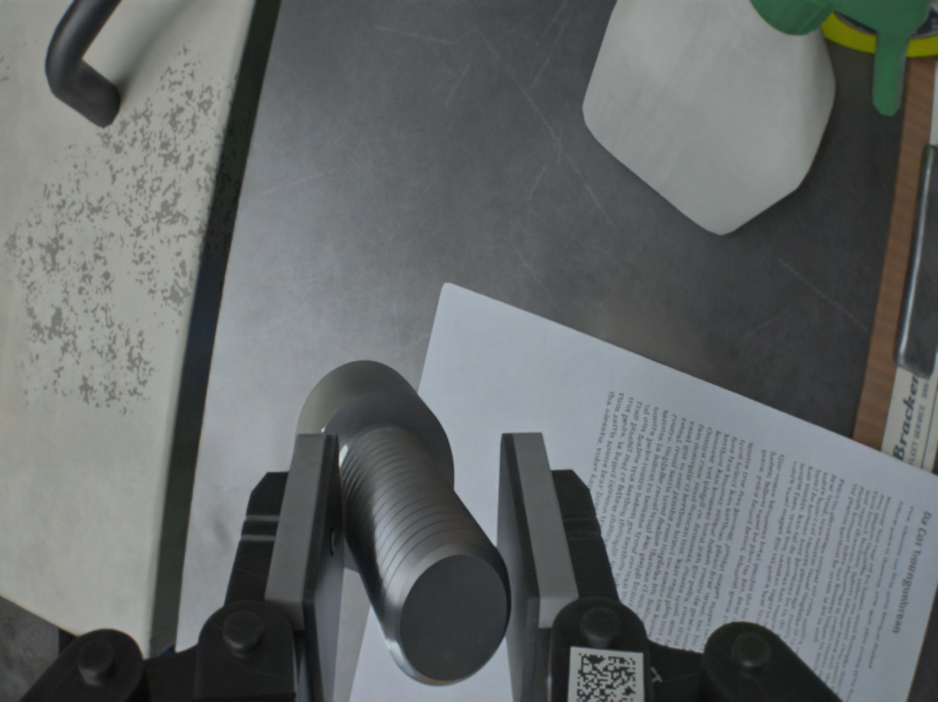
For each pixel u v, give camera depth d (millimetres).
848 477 395
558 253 407
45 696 76
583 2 411
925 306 384
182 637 406
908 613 395
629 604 400
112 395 492
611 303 406
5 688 1266
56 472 492
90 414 492
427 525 112
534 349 405
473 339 406
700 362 404
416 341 408
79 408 493
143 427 491
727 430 401
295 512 110
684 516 400
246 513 116
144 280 494
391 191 411
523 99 410
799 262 404
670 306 405
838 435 397
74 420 493
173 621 534
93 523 490
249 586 103
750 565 399
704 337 404
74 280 496
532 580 100
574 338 405
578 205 408
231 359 410
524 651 101
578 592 104
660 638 399
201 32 498
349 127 412
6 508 492
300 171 412
